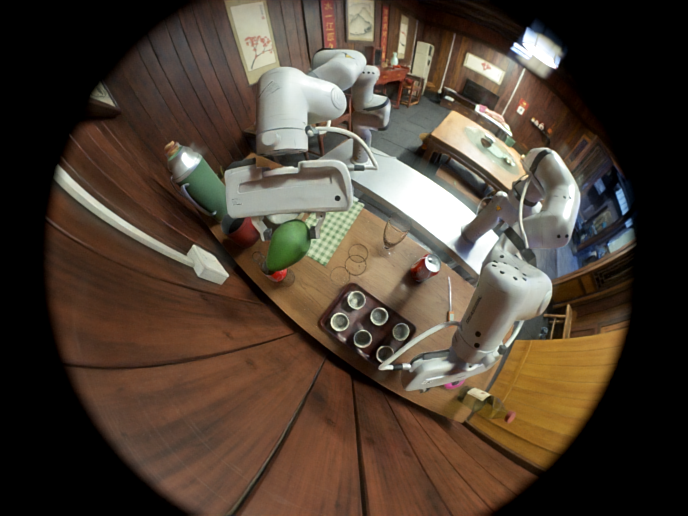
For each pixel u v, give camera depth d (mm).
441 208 742
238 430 76
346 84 241
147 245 159
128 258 102
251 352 222
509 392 658
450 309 472
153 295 120
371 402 316
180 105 532
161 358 75
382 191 780
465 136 994
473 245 670
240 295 413
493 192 1478
